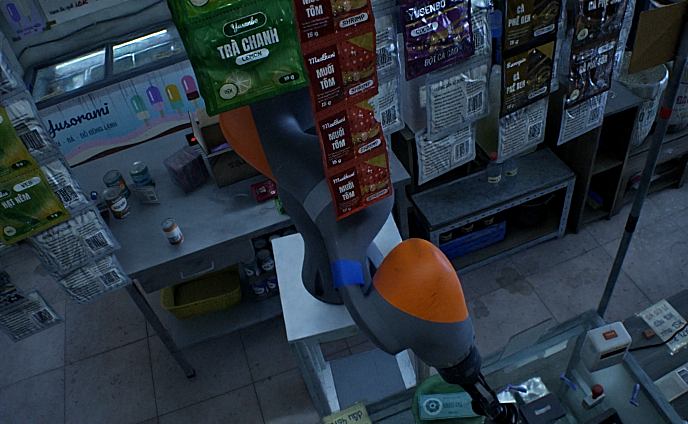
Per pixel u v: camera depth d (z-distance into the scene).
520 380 2.192
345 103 0.620
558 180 2.385
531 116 0.754
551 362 2.226
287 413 2.235
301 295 1.520
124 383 2.433
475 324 2.417
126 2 3.071
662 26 0.791
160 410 2.313
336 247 0.796
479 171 2.482
